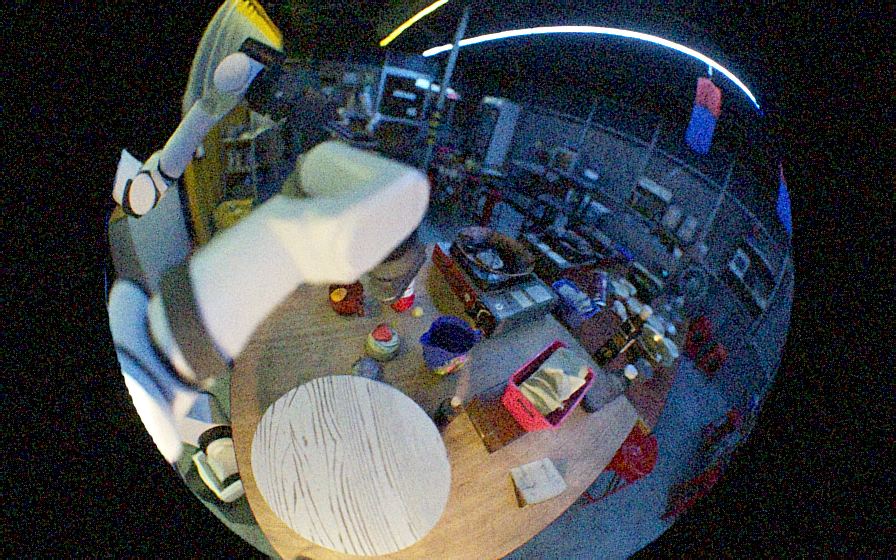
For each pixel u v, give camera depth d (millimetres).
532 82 3889
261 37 1496
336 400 307
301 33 2466
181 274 76
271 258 118
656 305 1096
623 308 889
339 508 173
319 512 156
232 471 308
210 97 190
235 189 1888
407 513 194
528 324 694
